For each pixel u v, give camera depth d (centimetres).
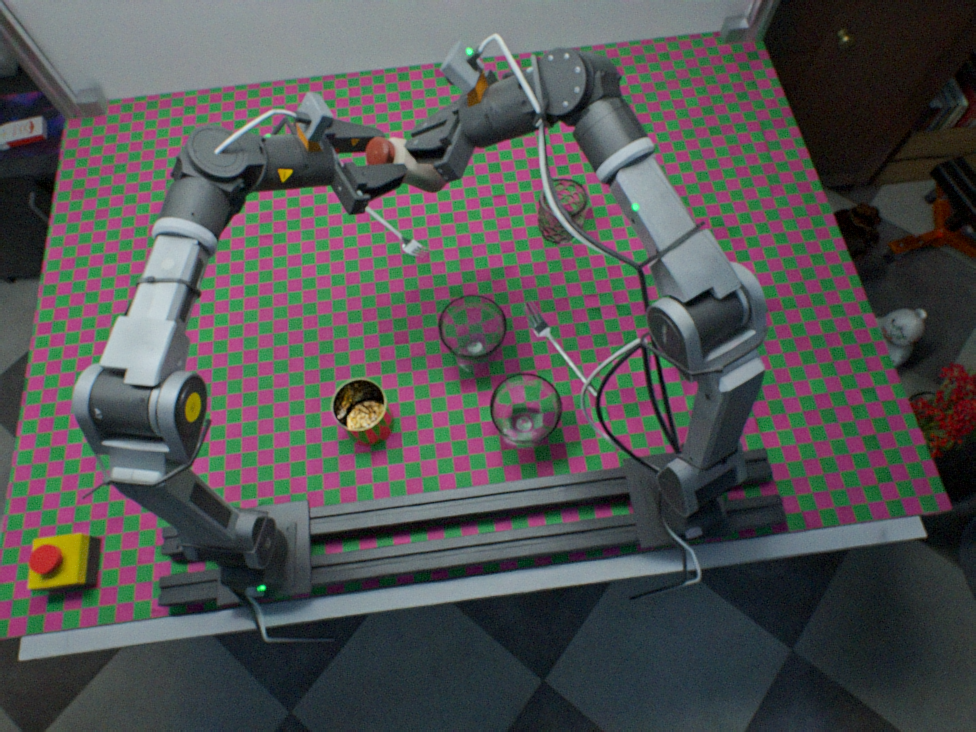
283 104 130.9
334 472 101.6
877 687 156.8
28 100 168.8
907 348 177.1
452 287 113.8
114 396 56.7
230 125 129.1
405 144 75.9
